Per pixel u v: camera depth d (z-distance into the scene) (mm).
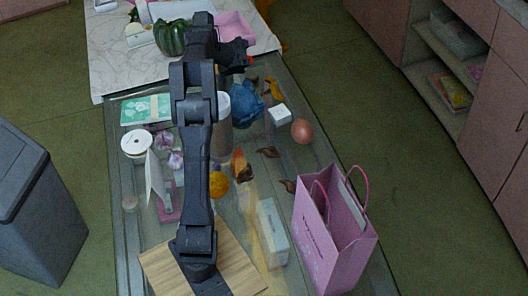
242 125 1091
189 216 815
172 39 1384
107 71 1543
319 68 2317
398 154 1712
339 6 2621
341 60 2285
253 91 1109
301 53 2462
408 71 1900
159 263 938
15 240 1693
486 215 1278
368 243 596
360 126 1924
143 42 1572
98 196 2292
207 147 812
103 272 1947
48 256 1844
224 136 1013
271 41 1338
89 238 2117
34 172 1707
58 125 2825
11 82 3382
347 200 679
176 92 834
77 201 2319
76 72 3173
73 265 2034
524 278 1007
